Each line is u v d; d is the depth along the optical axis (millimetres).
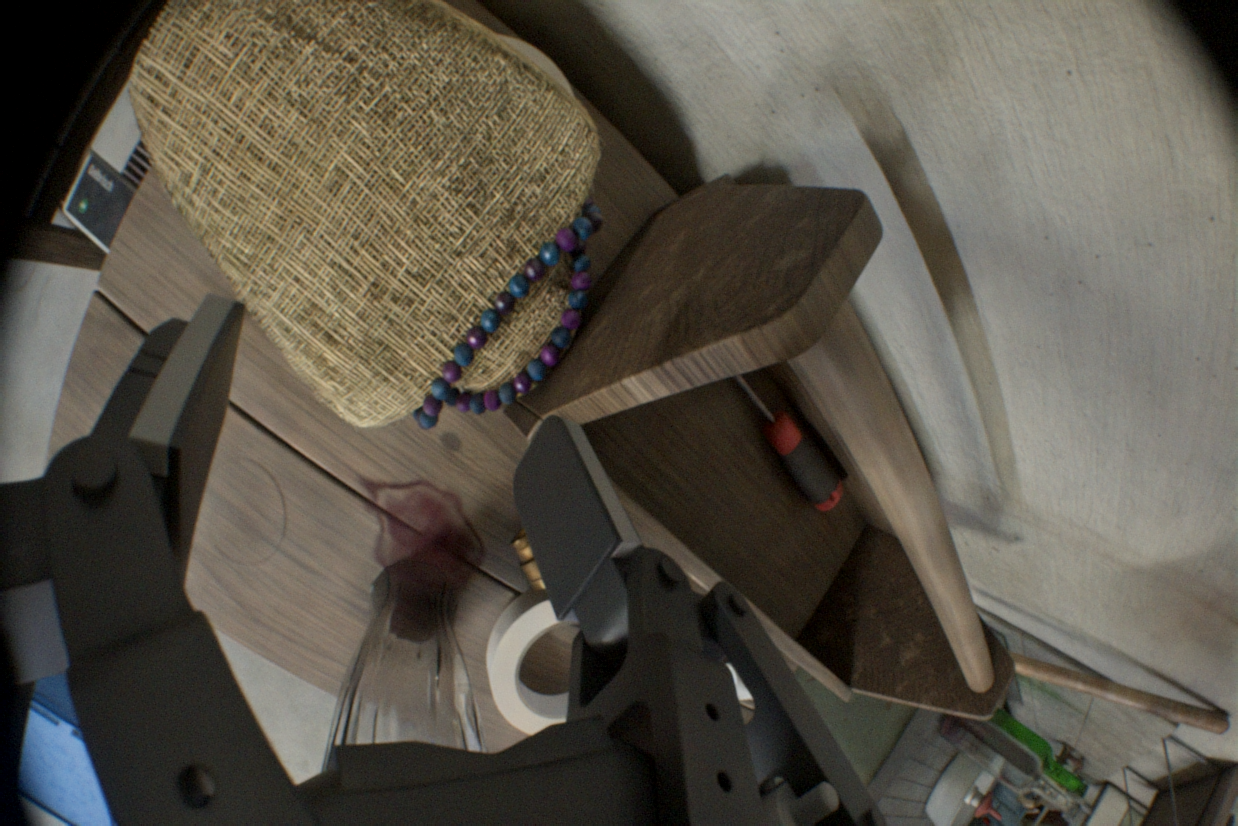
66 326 437
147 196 133
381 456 258
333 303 165
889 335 318
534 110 166
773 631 321
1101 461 225
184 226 154
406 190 153
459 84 140
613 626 81
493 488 298
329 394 197
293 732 974
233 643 848
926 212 198
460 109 146
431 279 183
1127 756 571
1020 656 473
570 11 204
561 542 92
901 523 179
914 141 166
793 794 73
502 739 352
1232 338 89
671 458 344
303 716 982
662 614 72
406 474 268
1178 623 241
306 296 157
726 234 158
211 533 210
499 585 318
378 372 197
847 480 426
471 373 221
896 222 221
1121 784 814
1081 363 187
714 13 165
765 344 109
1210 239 76
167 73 62
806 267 104
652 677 59
